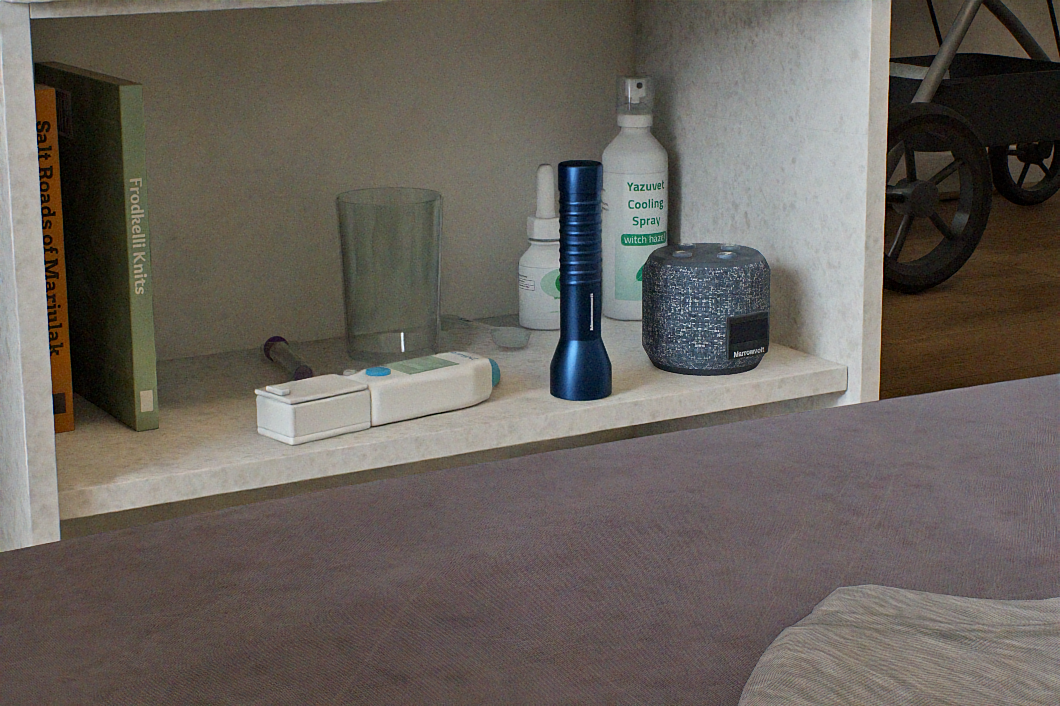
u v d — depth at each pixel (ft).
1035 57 12.660
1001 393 1.466
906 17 12.845
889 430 1.355
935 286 10.695
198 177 4.662
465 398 4.264
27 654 1.015
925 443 1.331
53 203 4.034
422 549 1.128
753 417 4.927
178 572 1.114
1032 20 13.347
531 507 1.193
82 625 1.049
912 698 0.838
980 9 13.121
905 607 0.953
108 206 4.110
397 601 1.048
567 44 5.062
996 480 1.261
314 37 4.735
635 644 1.016
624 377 4.518
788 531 1.171
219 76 4.641
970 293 10.527
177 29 4.573
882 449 1.314
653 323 4.543
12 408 3.708
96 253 4.203
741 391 4.470
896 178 12.982
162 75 4.576
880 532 1.176
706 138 4.952
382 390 4.135
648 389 4.419
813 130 4.608
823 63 4.551
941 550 1.149
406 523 1.174
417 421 4.192
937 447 1.324
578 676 0.981
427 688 0.969
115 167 4.050
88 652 1.013
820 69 4.562
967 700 0.843
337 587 1.074
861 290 4.535
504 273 5.096
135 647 1.013
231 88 4.660
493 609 1.047
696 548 1.137
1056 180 12.980
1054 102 11.433
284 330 4.836
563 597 1.065
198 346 4.739
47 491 3.705
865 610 0.945
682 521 1.168
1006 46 13.282
